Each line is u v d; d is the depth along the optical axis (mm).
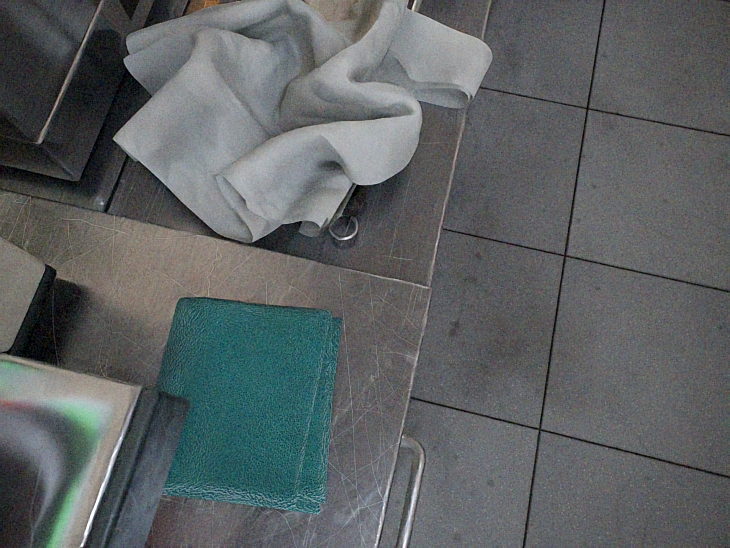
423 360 1273
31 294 349
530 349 1280
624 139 1432
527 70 1491
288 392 359
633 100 1464
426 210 457
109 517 147
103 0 430
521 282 1325
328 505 347
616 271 1333
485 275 1330
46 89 389
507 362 1271
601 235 1358
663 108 1457
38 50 374
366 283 387
